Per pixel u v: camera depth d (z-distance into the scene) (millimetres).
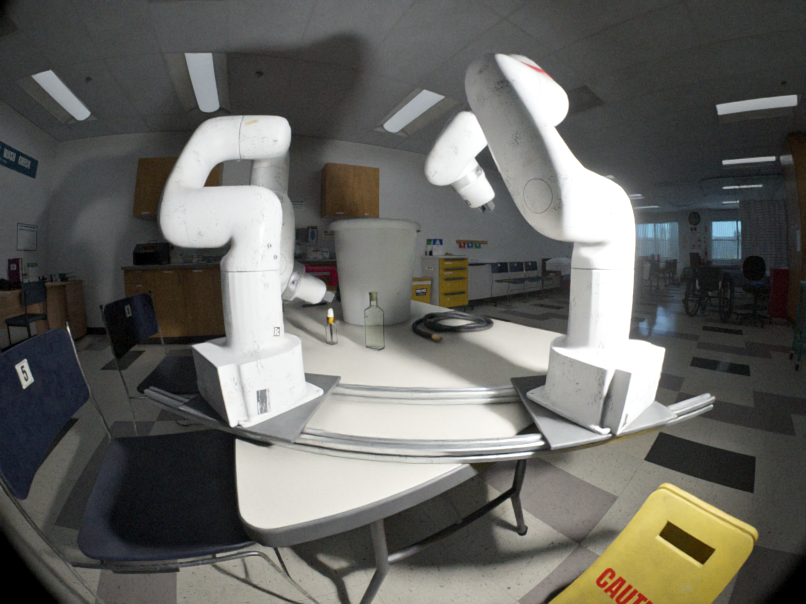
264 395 281
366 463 251
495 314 4365
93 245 2154
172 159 2474
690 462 702
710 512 146
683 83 1599
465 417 343
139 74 1411
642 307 4096
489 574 507
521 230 5964
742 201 3225
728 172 3257
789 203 1679
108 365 1538
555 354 305
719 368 1412
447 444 260
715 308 3273
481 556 584
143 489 319
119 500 251
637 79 1823
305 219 3706
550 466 995
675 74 1529
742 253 3337
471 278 5242
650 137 2949
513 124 251
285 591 406
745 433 659
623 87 2025
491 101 273
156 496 319
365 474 233
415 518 780
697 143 2664
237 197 293
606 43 1493
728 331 2119
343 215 3650
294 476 218
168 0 845
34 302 1072
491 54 285
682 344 2117
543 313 4264
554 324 3539
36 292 1108
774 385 846
